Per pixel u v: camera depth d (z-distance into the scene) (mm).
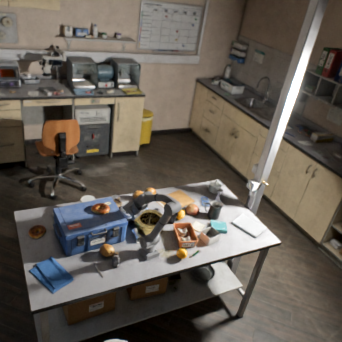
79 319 2309
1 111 3739
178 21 4704
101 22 4290
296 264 3464
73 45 4288
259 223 2502
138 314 2434
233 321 2796
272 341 2693
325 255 3643
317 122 4178
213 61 5294
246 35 5095
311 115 4243
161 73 5016
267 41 4739
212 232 2337
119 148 4648
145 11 4442
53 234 2138
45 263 1929
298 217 3844
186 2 4627
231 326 2754
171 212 1784
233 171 4881
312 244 3766
